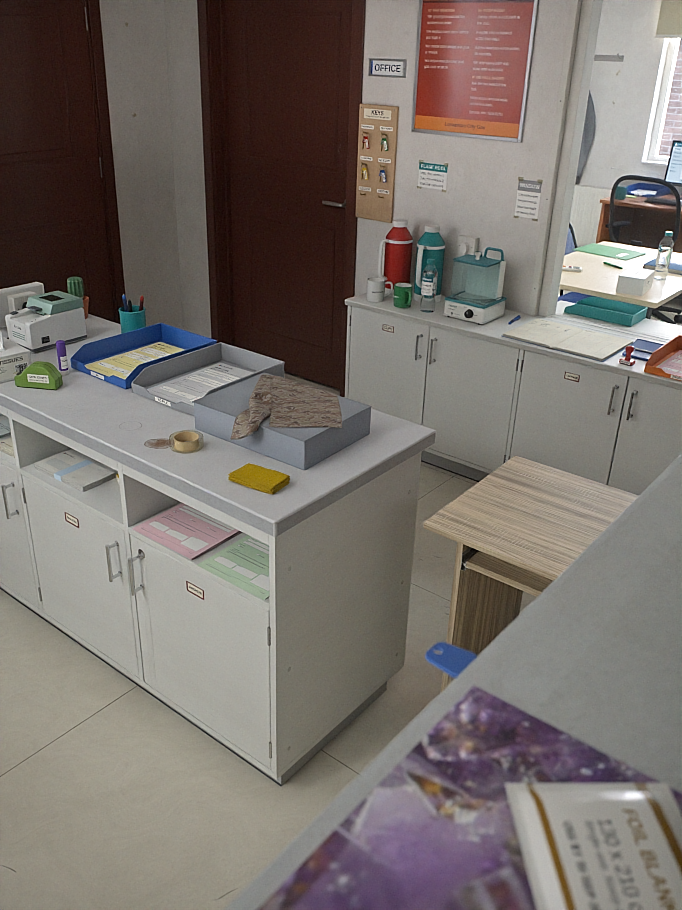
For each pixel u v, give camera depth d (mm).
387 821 361
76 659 2505
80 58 3987
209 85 4235
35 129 3912
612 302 3609
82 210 4247
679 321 5861
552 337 3233
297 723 2013
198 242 4695
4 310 2675
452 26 3318
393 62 3542
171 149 4569
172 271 4838
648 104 6232
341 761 2178
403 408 3691
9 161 3865
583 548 1777
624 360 3002
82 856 1902
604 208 6002
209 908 1797
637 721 423
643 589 528
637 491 3110
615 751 405
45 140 3968
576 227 6804
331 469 1858
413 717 2329
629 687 446
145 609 2142
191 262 4789
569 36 3053
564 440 3233
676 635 487
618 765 394
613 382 3024
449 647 494
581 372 3091
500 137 3344
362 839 353
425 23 3386
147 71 4300
